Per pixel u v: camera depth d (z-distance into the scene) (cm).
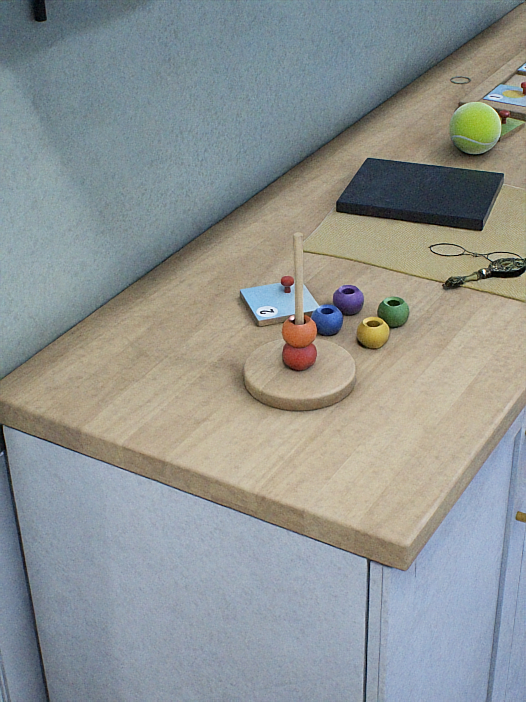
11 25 104.3
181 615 113.5
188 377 114.4
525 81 178.0
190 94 131.0
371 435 106.0
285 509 99.0
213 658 114.1
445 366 115.0
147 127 125.7
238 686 114.2
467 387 111.9
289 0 144.1
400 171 149.2
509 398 110.3
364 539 96.0
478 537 120.0
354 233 138.6
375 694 104.8
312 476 101.4
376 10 164.9
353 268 131.8
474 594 124.4
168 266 133.1
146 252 131.5
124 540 112.6
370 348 117.9
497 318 122.2
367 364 115.6
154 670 120.2
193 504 105.0
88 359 117.5
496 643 137.0
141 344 119.6
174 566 110.6
